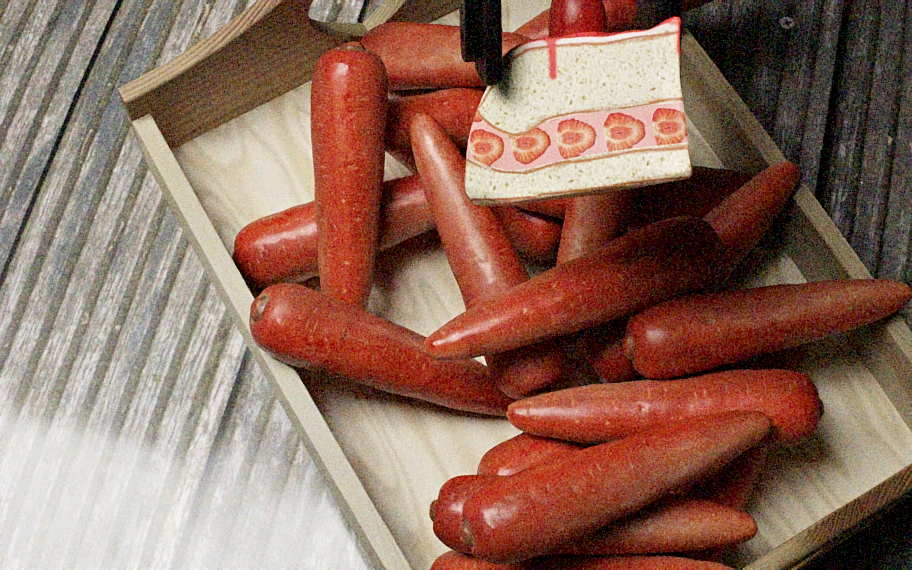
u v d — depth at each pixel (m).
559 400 0.704
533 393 0.724
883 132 0.845
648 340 0.690
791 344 0.709
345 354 0.703
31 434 0.766
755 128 0.776
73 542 0.743
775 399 0.689
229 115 0.825
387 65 0.797
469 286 0.723
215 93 0.797
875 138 0.844
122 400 0.775
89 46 0.863
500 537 0.633
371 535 0.687
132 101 0.758
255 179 0.815
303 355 0.699
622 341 0.707
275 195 0.812
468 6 0.574
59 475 0.757
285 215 0.763
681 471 0.656
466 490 0.681
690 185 0.763
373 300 0.787
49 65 0.858
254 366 0.783
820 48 0.868
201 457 0.763
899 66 0.864
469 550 0.684
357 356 0.705
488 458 0.720
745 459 0.716
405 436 0.757
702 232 0.699
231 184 0.814
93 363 0.783
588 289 0.687
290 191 0.813
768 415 0.689
